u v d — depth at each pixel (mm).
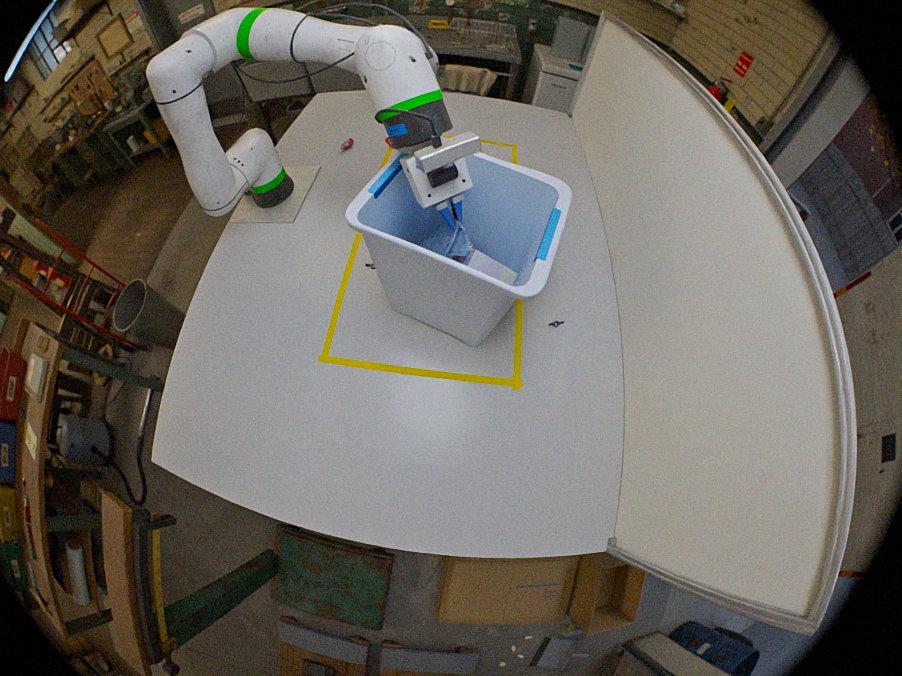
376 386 680
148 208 1998
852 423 89
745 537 206
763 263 278
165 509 1135
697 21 742
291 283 773
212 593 586
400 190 534
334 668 783
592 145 939
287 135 1039
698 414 403
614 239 805
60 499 607
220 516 1174
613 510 569
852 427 87
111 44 909
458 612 1008
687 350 465
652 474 490
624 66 616
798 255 205
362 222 466
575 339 729
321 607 964
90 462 974
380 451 627
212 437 614
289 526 1164
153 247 1812
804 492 138
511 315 750
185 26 1270
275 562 1038
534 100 1589
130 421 1308
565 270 804
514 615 992
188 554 1050
